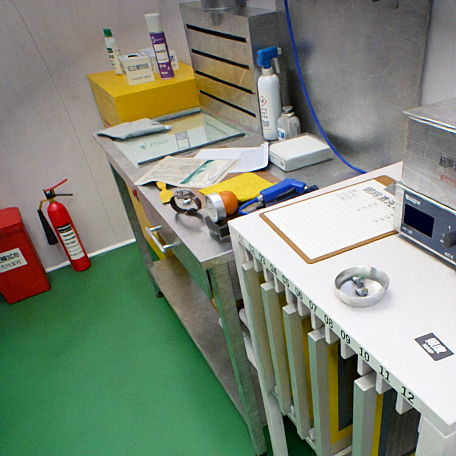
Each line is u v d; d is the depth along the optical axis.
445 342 0.574
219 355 1.665
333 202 0.890
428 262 0.710
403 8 0.917
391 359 0.561
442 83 0.918
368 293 0.660
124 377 1.894
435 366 0.545
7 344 2.144
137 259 2.615
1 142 2.173
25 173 2.285
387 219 0.818
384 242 0.768
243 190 1.170
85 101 2.239
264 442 1.468
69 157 2.342
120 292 2.376
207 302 1.919
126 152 1.570
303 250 0.767
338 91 1.199
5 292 2.343
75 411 1.778
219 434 1.625
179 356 1.959
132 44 2.209
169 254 2.301
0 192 2.279
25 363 2.025
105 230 2.665
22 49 2.055
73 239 2.450
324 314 0.651
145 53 2.042
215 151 1.427
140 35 2.206
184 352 1.975
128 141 1.664
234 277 1.019
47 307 2.342
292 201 0.920
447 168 0.609
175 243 1.167
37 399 1.848
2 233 2.155
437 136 0.601
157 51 1.844
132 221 2.004
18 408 1.820
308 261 0.742
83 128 2.299
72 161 2.360
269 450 1.552
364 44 1.044
